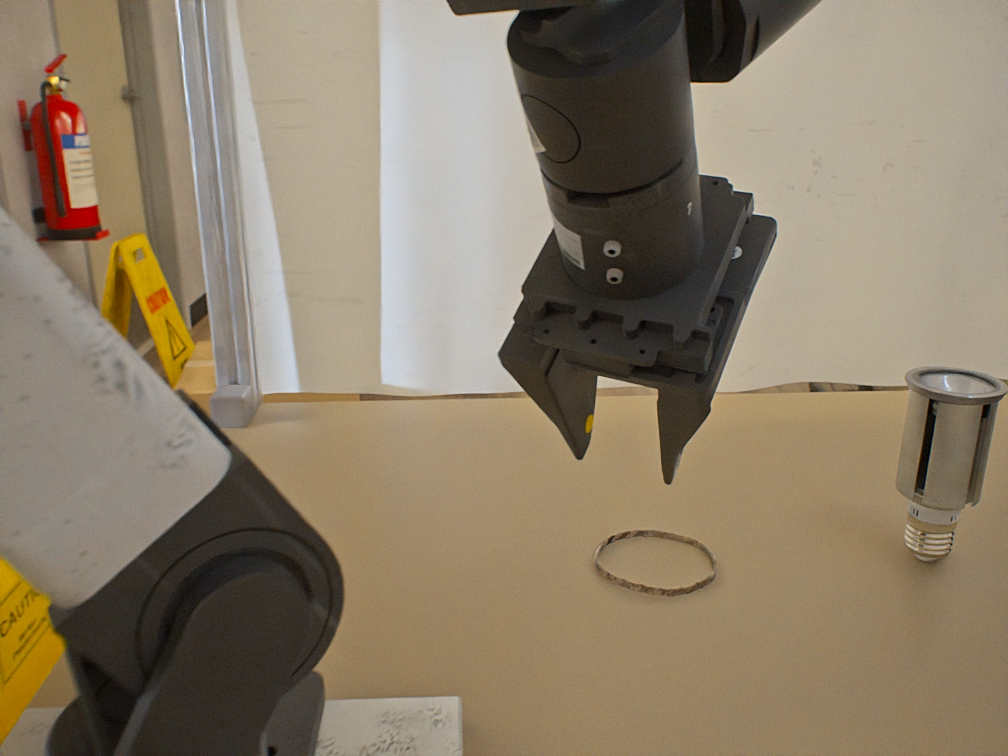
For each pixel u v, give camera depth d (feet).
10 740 1.187
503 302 2.531
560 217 1.088
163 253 12.490
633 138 0.947
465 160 2.413
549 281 1.200
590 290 1.167
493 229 2.464
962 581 1.643
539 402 1.310
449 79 2.352
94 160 10.647
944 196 2.490
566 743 1.254
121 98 11.478
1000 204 2.562
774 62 2.350
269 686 0.809
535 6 0.892
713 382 1.118
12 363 0.672
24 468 0.689
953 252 2.558
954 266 2.576
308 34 2.303
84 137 8.308
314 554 0.829
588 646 1.466
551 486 2.029
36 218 8.462
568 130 0.947
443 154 2.407
